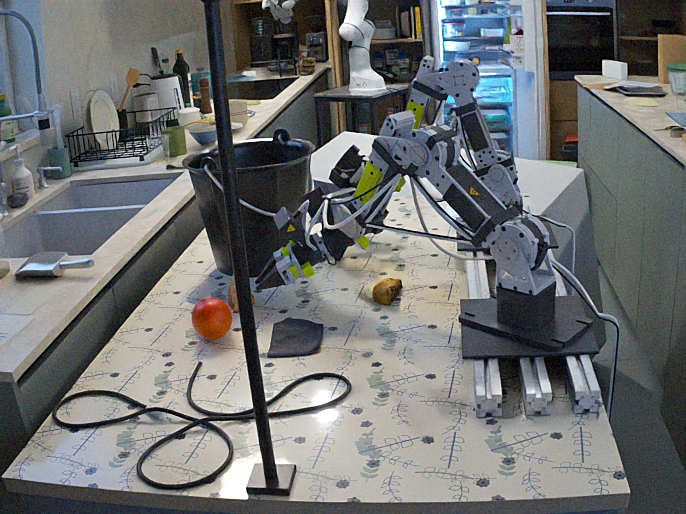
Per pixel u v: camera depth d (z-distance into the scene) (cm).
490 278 164.5
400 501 96.7
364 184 143.3
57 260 160.3
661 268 249.1
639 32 489.2
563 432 107.9
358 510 97.8
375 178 141.0
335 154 304.7
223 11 477.3
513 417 113.2
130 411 122.2
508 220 130.3
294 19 538.3
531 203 212.6
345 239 154.1
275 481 100.8
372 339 141.8
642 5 503.9
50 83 251.7
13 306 142.5
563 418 111.3
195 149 268.2
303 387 126.9
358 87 409.9
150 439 114.0
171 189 217.7
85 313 149.5
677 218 228.1
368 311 153.4
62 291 148.6
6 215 208.3
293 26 503.6
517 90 473.8
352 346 139.7
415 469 103.2
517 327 128.5
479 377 117.6
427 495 97.4
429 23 478.8
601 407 112.9
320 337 143.0
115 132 259.5
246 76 463.5
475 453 105.4
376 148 137.5
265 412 97.9
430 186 261.3
